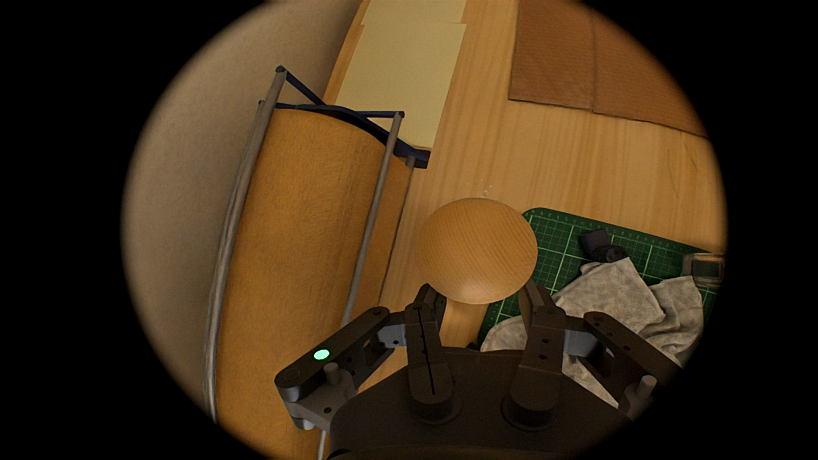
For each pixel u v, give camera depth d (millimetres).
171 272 251
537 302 122
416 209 346
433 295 137
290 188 196
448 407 63
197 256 281
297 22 320
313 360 89
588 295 291
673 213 286
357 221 236
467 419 63
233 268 196
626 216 298
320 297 216
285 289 198
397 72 365
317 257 209
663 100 289
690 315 242
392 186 290
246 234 195
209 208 285
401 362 334
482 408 66
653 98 292
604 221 302
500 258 112
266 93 318
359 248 250
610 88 303
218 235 305
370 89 371
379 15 382
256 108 311
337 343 99
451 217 122
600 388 227
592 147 311
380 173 230
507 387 73
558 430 56
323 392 82
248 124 307
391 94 364
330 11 373
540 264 310
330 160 206
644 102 294
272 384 197
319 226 207
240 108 289
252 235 194
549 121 323
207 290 302
